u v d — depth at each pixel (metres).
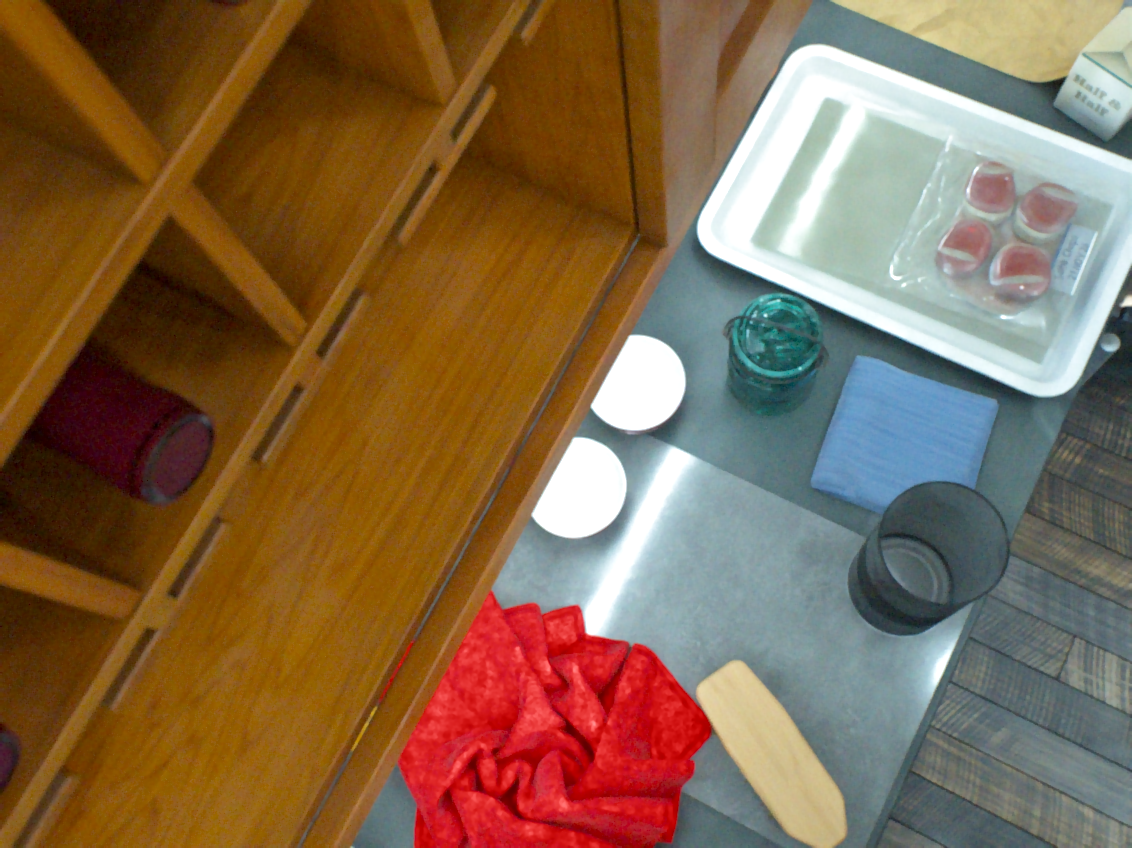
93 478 0.359
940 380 1.147
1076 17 1.245
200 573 0.382
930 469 1.114
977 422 1.122
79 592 0.314
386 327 0.653
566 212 0.662
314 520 0.623
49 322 0.258
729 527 1.123
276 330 0.350
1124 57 1.110
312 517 0.624
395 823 1.077
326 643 0.603
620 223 0.656
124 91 0.275
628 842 1.035
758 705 1.024
